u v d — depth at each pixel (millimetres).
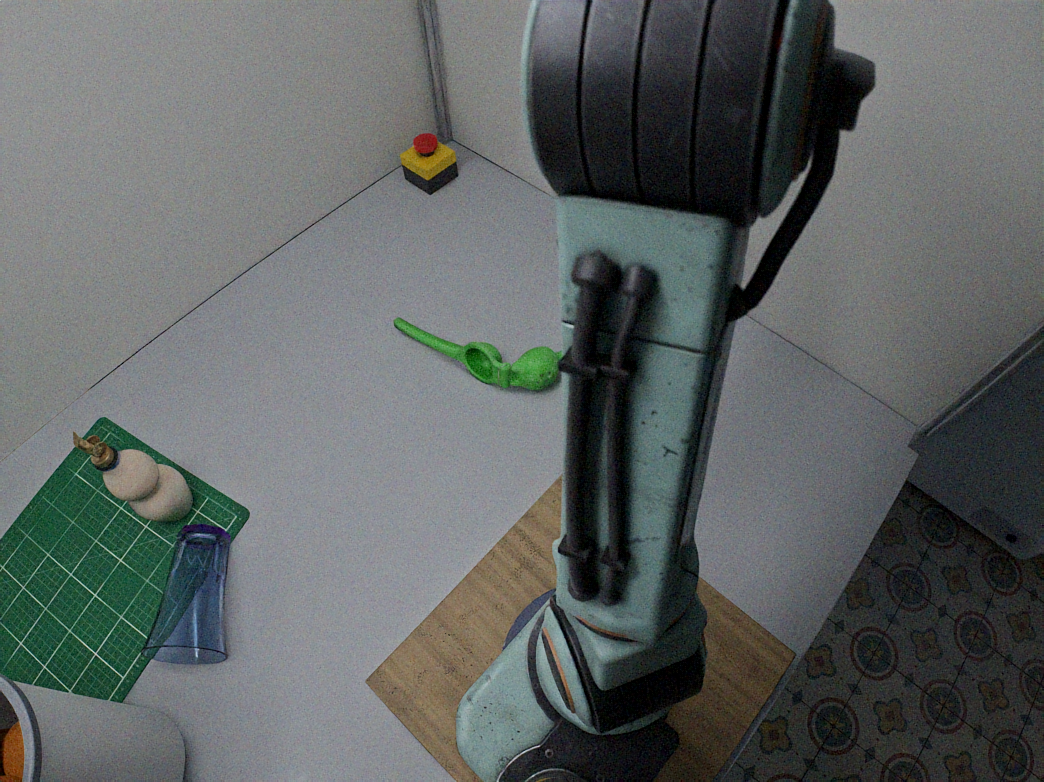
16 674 572
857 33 470
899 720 1153
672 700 289
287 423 742
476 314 828
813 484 683
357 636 605
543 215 931
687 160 117
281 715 563
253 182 801
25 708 337
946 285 568
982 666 1197
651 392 162
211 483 700
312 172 871
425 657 578
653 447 173
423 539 660
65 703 394
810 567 631
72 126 569
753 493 680
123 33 553
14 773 376
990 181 470
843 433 717
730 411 738
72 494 690
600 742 373
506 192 962
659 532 192
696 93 108
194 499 686
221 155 736
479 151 1009
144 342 810
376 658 593
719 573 632
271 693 574
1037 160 428
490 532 663
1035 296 503
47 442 733
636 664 250
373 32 797
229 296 859
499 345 799
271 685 578
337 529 668
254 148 769
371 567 644
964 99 442
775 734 1156
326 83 793
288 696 573
